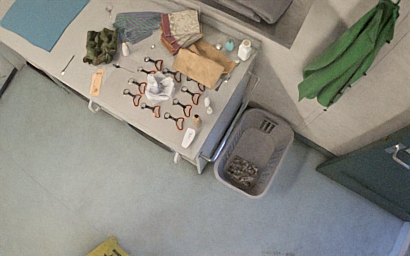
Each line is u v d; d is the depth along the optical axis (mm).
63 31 1486
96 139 2249
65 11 1527
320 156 2182
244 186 2134
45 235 2046
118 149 2226
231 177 2104
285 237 2029
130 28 1464
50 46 1462
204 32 1460
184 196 2126
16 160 2213
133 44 1450
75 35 1479
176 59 1402
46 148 2237
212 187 2139
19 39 1496
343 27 976
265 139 2223
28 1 1577
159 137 1319
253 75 1492
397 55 898
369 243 1980
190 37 1379
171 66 1411
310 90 1166
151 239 2045
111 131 2264
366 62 862
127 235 2053
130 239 2045
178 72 1402
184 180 2156
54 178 2171
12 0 1603
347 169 1764
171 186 2146
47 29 1497
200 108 1351
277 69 1527
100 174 2177
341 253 1974
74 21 1506
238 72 1397
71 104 2333
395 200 1767
